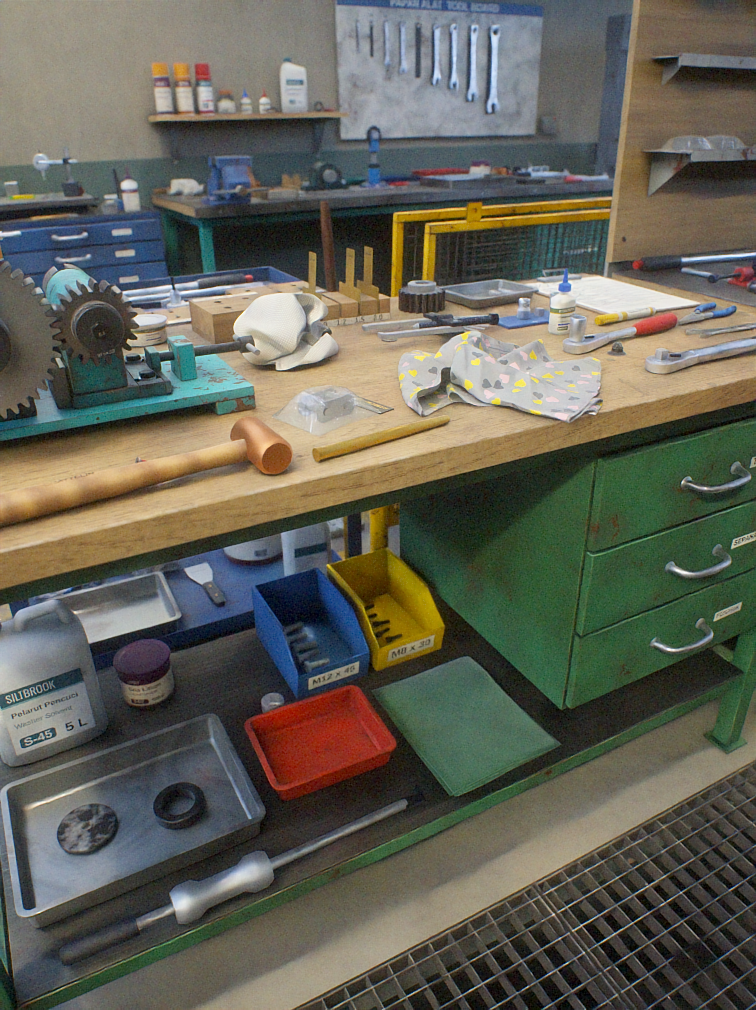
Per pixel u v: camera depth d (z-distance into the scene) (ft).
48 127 10.019
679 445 3.519
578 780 4.862
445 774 4.048
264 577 6.190
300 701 4.403
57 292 2.745
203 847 3.564
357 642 4.835
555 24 12.850
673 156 5.193
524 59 12.788
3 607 6.709
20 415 2.713
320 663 4.865
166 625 5.433
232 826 3.601
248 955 3.856
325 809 3.884
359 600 4.861
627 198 5.403
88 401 2.809
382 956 3.843
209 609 5.797
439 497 4.735
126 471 2.316
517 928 4.042
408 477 2.646
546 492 3.741
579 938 3.907
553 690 4.080
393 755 4.211
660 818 4.599
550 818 4.600
